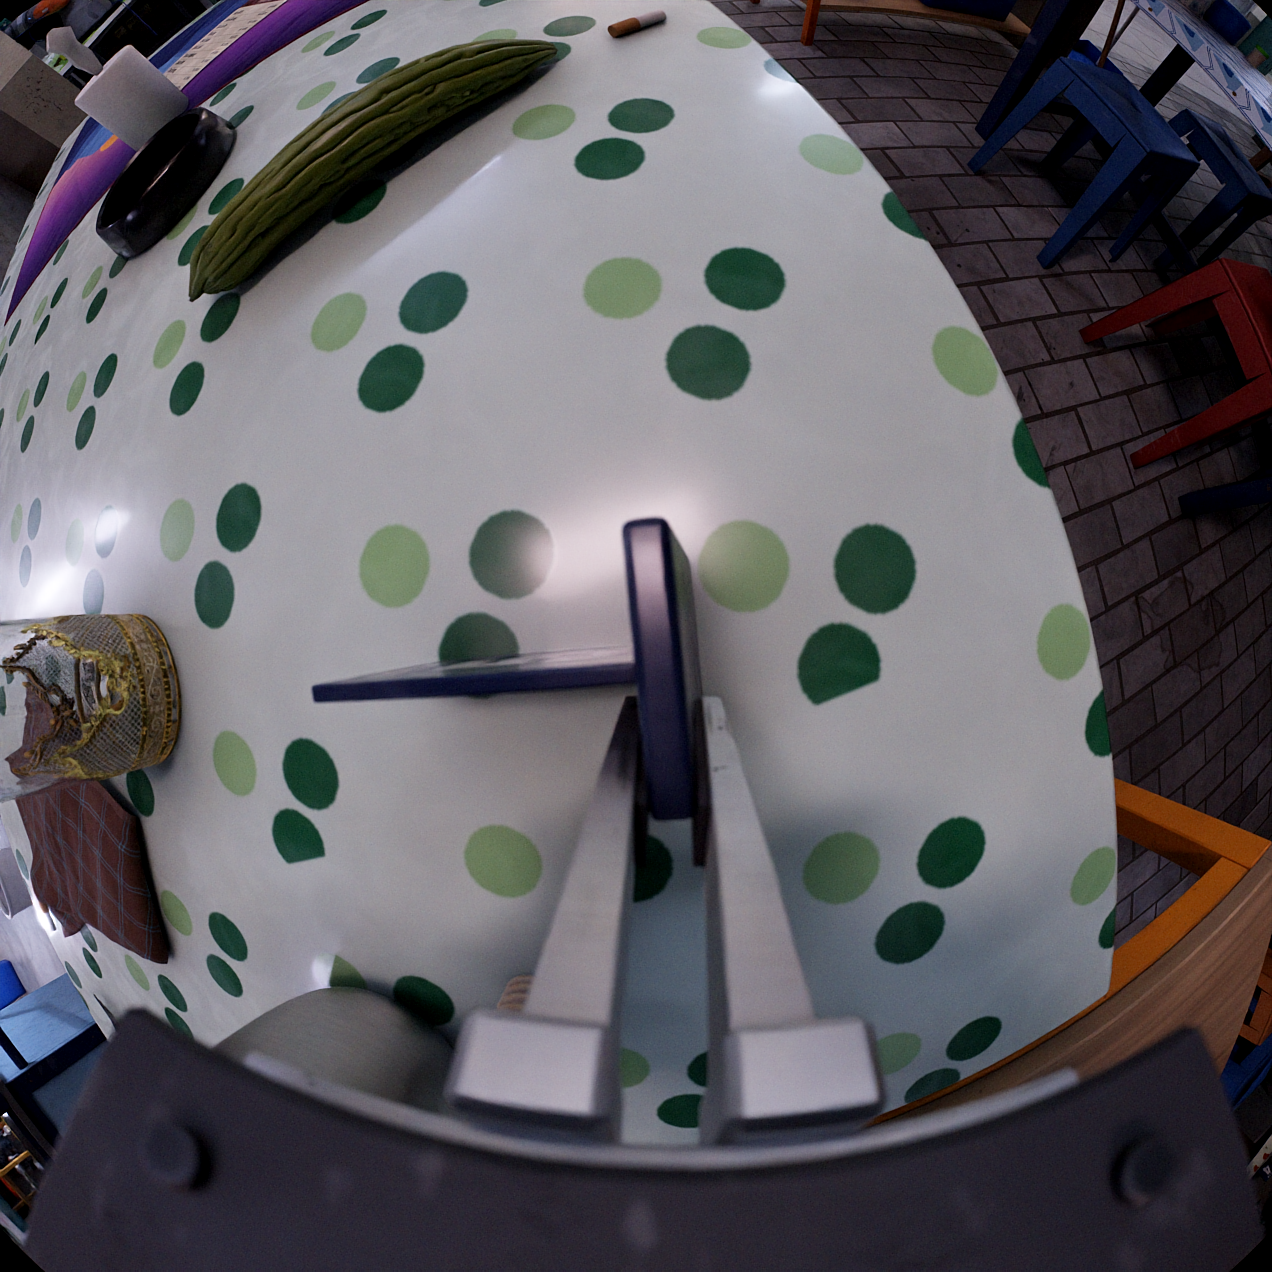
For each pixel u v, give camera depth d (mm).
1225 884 153
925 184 827
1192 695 806
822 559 150
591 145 151
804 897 152
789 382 149
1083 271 801
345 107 119
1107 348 805
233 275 151
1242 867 151
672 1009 157
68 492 176
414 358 158
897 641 149
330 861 165
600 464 154
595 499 154
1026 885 146
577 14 149
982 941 148
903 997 150
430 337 157
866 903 151
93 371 174
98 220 142
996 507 145
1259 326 357
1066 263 804
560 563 156
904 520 148
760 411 150
